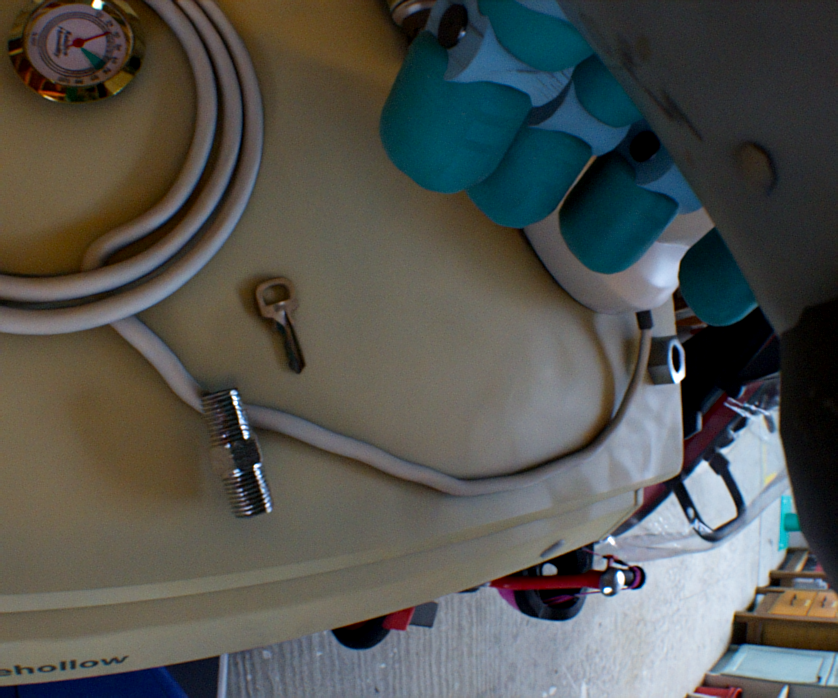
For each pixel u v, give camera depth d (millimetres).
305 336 185
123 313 133
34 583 116
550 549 289
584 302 291
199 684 730
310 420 183
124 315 134
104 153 142
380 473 200
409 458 210
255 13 181
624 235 104
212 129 161
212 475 157
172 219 156
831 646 2452
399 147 83
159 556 142
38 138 128
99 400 137
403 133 81
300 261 187
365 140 212
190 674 724
